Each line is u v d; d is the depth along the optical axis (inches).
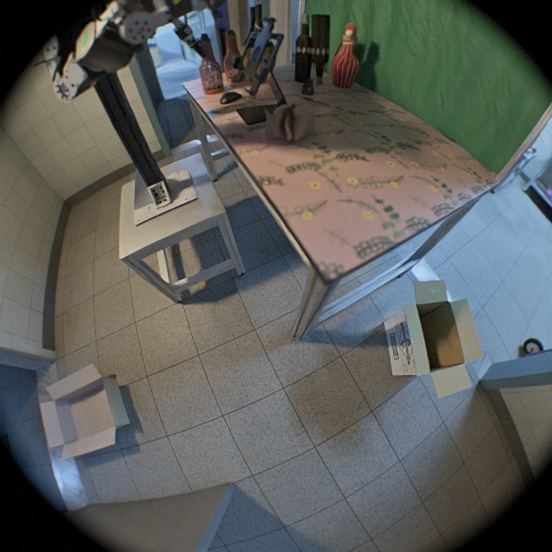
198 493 22.05
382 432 28.50
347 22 21.74
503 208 57.00
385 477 24.47
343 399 31.61
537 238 51.03
